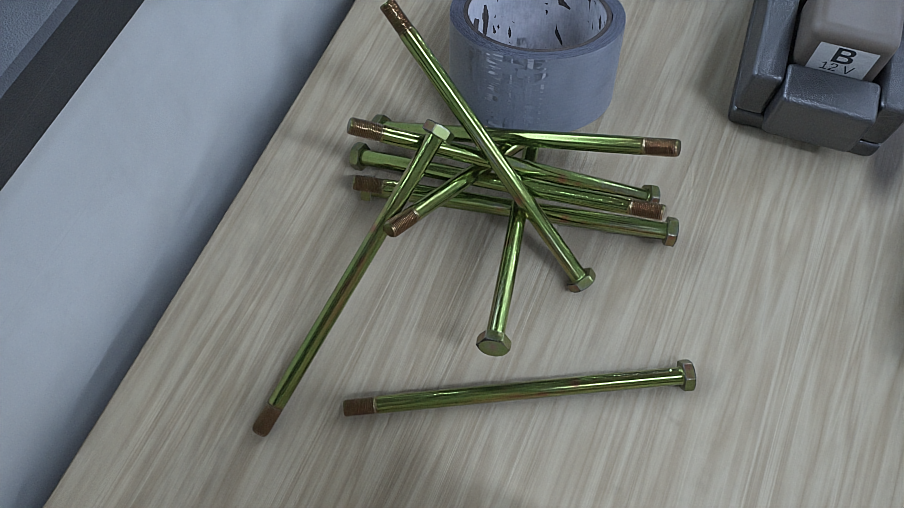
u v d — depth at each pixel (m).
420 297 0.456
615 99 0.511
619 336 0.446
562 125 0.457
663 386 0.434
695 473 0.415
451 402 0.421
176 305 0.454
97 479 0.415
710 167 0.491
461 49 0.448
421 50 0.405
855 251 0.467
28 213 0.348
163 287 0.484
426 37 0.532
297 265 0.464
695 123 0.504
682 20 0.537
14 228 0.344
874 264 0.464
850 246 0.469
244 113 0.499
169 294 0.495
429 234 0.472
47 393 0.412
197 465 0.417
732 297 0.456
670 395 0.432
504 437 0.423
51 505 0.410
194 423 0.426
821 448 0.421
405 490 0.412
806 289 0.458
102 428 0.425
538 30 0.511
